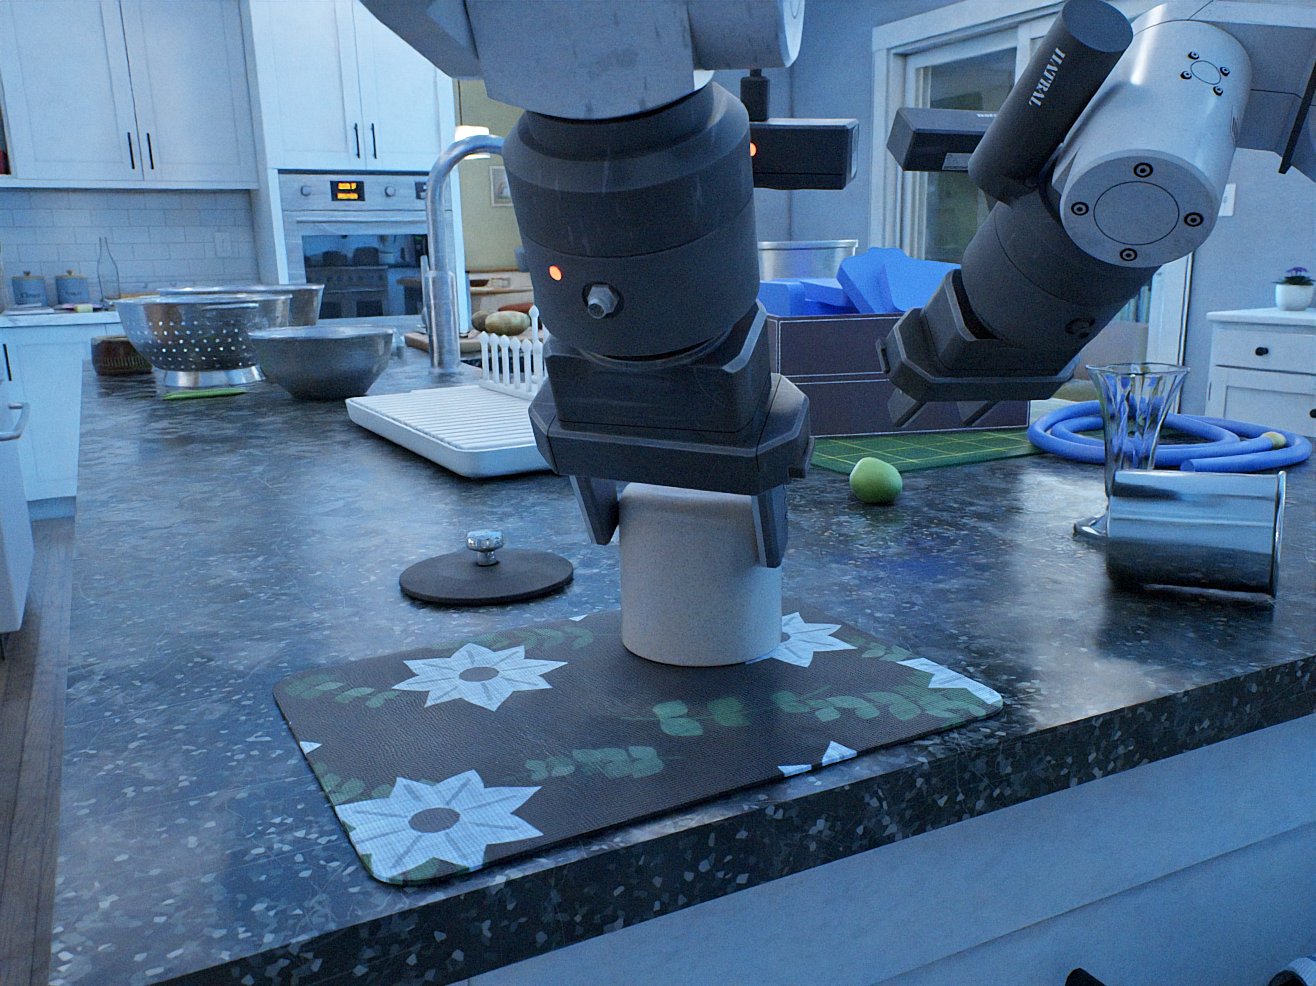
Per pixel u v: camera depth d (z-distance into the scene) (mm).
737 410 433
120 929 334
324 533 785
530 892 358
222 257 5360
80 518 846
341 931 331
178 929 333
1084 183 494
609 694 489
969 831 487
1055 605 600
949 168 651
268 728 469
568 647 546
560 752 434
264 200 4985
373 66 4905
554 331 417
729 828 389
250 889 352
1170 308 4413
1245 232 4120
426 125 5061
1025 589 628
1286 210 3974
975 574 657
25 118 4622
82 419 1342
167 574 695
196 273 5323
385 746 444
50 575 3941
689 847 383
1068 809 514
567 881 363
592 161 362
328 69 4834
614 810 389
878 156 5897
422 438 1008
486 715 470
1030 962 535
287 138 4813
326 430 1226
